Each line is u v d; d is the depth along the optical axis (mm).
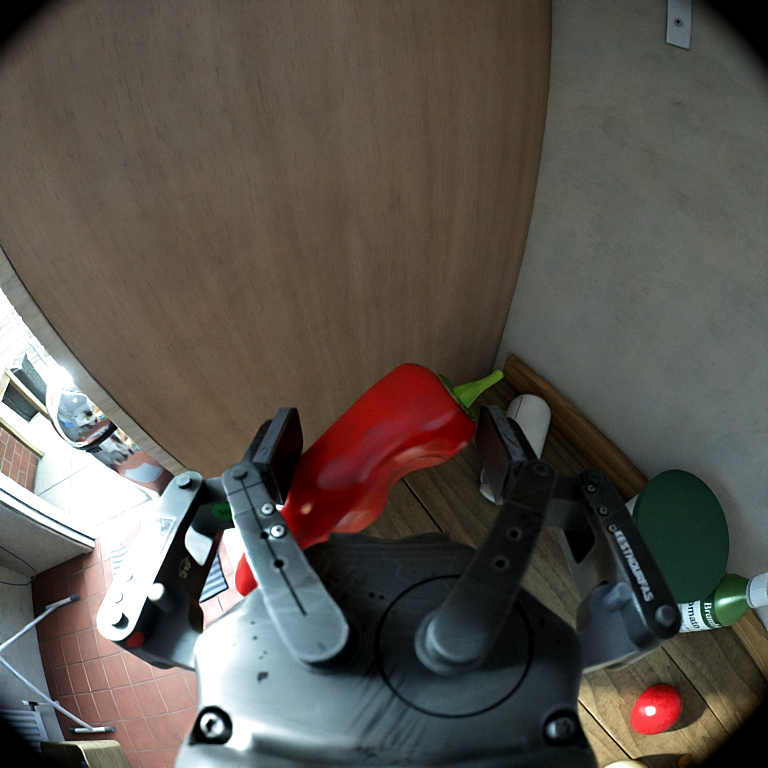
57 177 90
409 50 142
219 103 120
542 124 237
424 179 227
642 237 218
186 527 73
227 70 108
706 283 176
